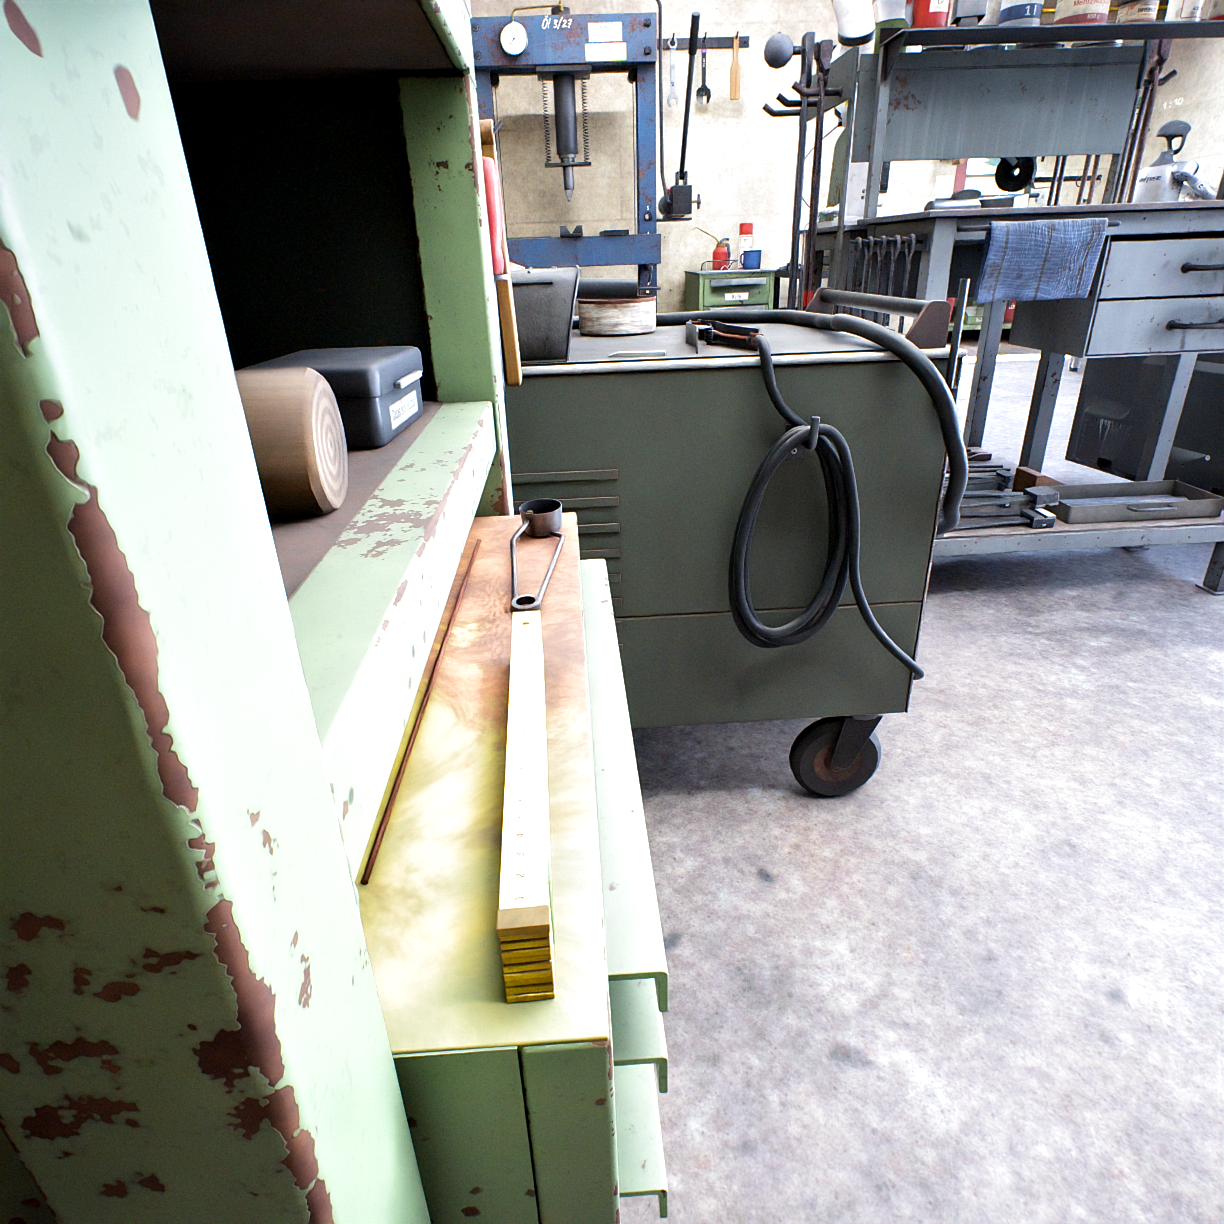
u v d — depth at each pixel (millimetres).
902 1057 831
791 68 3459
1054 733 1366
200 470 127
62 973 131
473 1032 242
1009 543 1783
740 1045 850
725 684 1089
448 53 536
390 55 542
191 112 596
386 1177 211
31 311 90
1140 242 1522
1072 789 1225
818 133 1794
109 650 106
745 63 3442
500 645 484
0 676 107
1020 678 1541
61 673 107
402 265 649
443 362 673
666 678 1079
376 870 308
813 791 1217
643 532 985
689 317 1300
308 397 360
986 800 1208
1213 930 969
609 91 3458
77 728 111
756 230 3731
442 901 292
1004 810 1186
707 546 998
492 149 713
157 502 113
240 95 593
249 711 141
